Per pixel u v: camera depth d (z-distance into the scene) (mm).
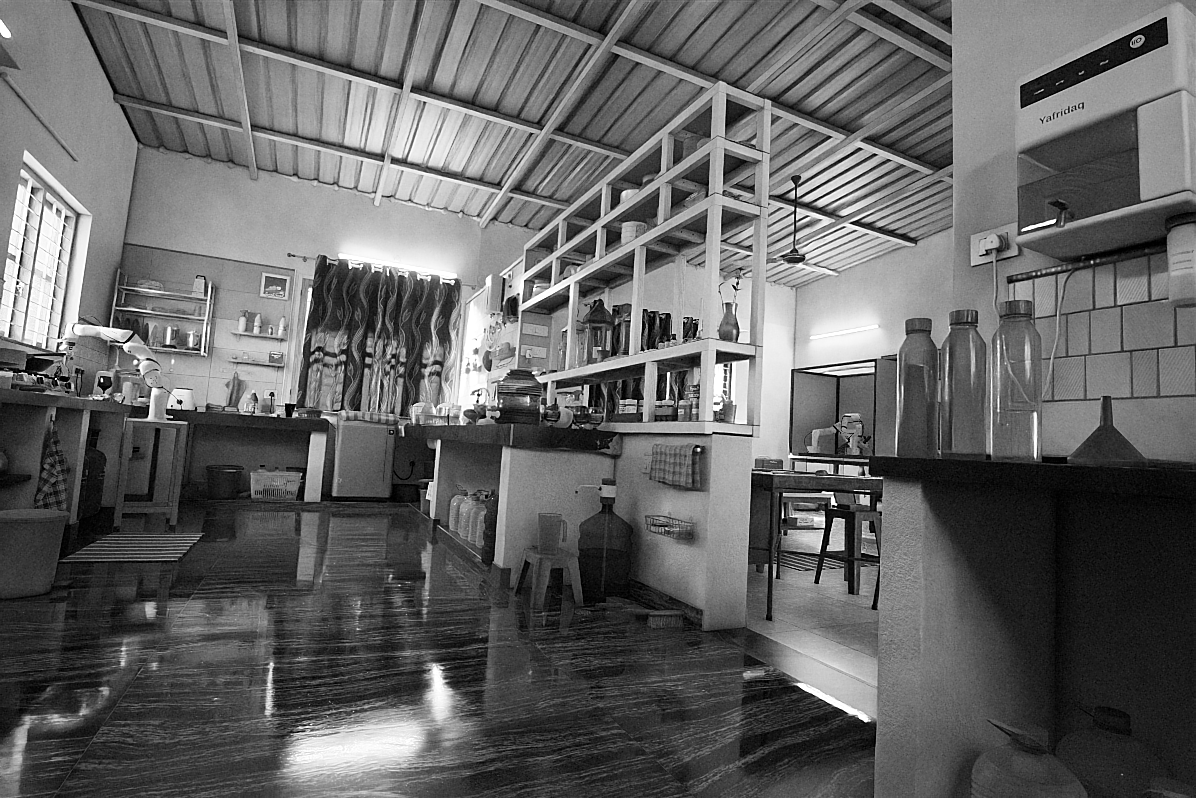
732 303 2714
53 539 2361
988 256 1519
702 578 2487
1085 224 1160
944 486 1160
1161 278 1191
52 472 2934
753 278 2710
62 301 4647
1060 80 1220
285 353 6183
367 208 6623
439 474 4639
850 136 5252
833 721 1664
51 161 3993
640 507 2996
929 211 6725
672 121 2984
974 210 1573
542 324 5024
